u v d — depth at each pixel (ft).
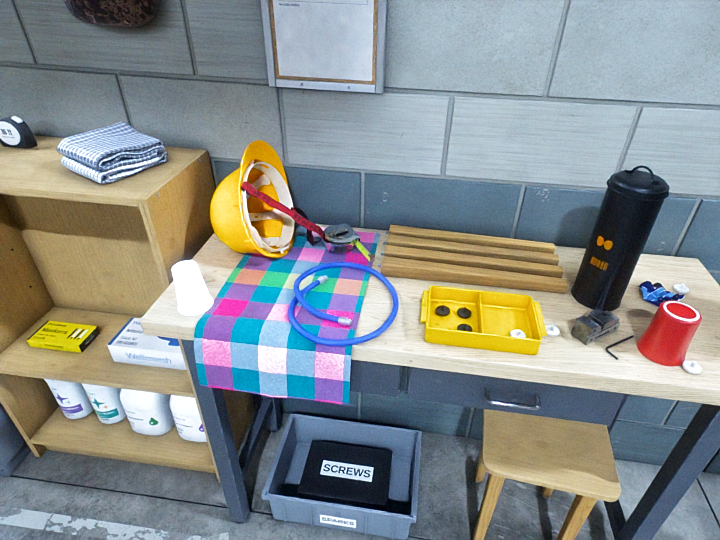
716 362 2.912
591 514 4.965
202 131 3.917
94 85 3.826
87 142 3.438
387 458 5.087
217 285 3.433
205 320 3.080
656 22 3.049
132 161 3.445
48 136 4.125
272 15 3.305
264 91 3.654
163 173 3.545
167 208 3.450
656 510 3.661
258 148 3.578
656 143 3.466
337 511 4.513
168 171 3.578
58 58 3.745
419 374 3.149
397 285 3.488
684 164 3.523
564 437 3.971
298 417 5.304
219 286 3.423
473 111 3.517
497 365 2.868
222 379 3.147
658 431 5.146
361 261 3.727
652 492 3.674
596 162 3.604
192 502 4.977
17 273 4.792
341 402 3.105
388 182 3.938
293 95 3.640
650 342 2.888
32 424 5.189
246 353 3.022
